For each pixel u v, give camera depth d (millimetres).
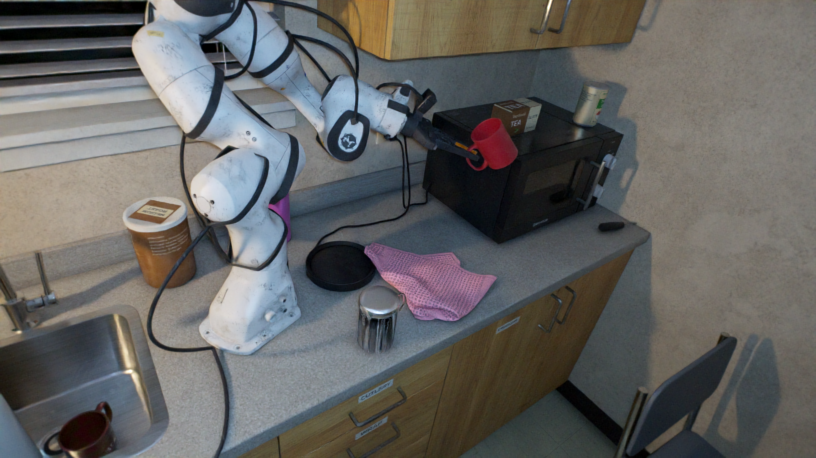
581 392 1854
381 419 1056
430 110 1442
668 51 1259
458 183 1344
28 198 919
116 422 923
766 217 1169
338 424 949
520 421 1825
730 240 1253
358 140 951
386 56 878
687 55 1222
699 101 1228
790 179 1106
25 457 779
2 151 843
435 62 1351
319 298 1044
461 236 1311
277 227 864
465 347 1116
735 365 1328
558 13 1082
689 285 1380
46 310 935
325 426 921
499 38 1013
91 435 871
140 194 1049
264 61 865
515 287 1143
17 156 861
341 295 1059
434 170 1424
